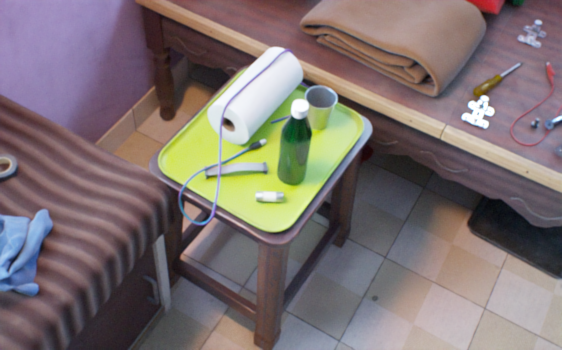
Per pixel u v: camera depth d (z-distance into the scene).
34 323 1.202
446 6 1.728
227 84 1.656
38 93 1.709
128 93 2.093
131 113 2.147
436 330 1.858
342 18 1.703
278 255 1.432
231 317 1.838
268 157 1.518
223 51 1.862
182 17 1.813
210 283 1.735
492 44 1.812
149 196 1.385
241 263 1.943
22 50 1.590
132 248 1.369
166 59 2.050
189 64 2.356
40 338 1.202
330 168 1.510
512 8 1.911
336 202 1.823
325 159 1.525
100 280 1.306
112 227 1.326
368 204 2.103
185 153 1.508
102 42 1.855
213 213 1.418
